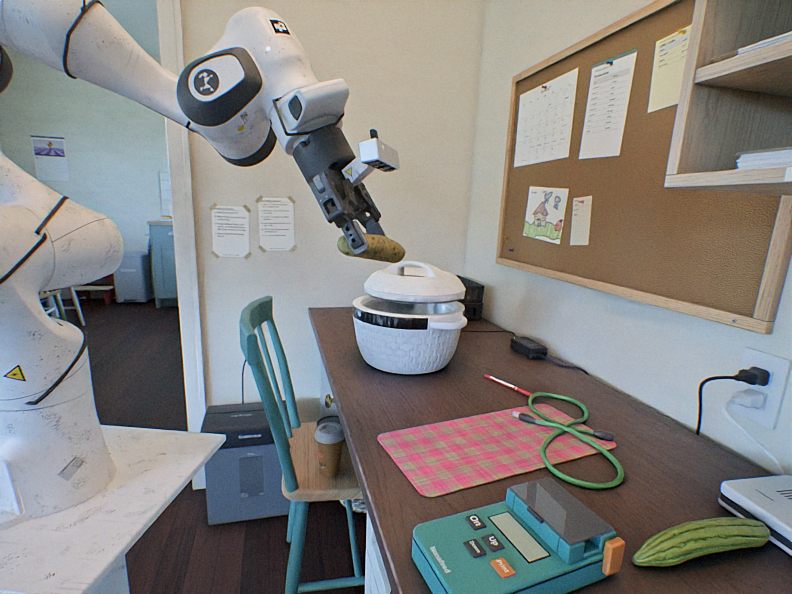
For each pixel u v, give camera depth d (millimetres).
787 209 656
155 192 4913
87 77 593
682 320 853
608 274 1025
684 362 850
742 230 728
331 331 1372
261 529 1545
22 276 501
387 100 1605
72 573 476
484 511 521
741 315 726
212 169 1511
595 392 976
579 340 1146
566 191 1165
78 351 577
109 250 607
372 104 1595
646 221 917
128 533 536
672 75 849
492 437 757
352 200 553
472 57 1648
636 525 557
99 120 4626
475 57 1651
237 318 1647
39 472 553
